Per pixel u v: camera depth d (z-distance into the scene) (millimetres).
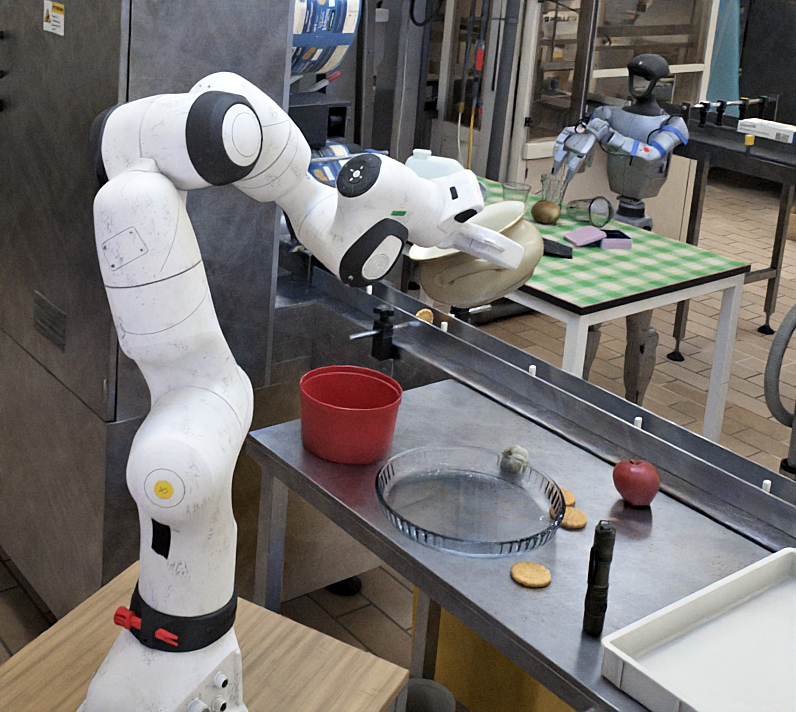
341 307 2520
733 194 7564
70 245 2388
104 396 2278
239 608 1524
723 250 6286
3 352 2739
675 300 3144
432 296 1800
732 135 4623
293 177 1415
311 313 2554
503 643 1454
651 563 1608
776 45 7364
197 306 1234
